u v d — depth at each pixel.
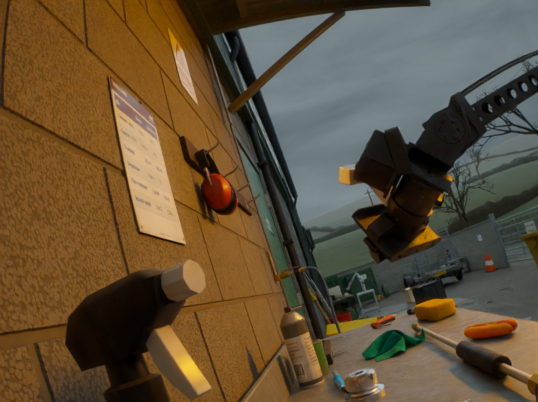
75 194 0.422
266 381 0.809
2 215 0.282
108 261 0.467
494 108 0.503
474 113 0.488
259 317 1.340
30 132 0.344
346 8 1.997
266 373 0.836
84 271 0.404
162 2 1.241
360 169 0.520
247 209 1.770
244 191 1.993
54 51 0.413
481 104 0.505
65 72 0.441
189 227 0.869
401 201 0.532
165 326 0.195
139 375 0.200
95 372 0.367
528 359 0.623
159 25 1.098
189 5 1.662
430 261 15.818
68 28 0.462
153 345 0.188
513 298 5.688
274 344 1.450
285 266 2.992
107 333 0.192
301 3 2.057
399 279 15.902
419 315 1.457
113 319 0.189
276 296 1.922
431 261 15.815
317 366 1.032
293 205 10.072
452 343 0.855
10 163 0.304
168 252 0.693
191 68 1.499
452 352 0.873
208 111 1.617
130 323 0.184
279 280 2.052
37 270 0.319
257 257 1.728
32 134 0.348
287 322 1.026
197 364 0.660
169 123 0.939
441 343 0.998
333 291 11.712
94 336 0.197
